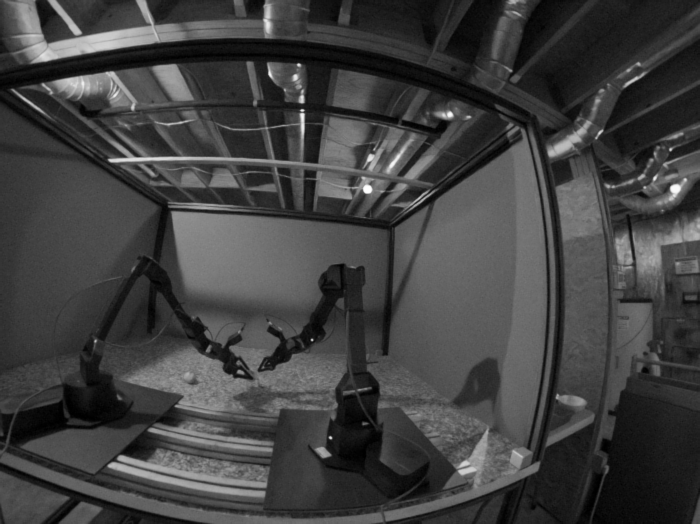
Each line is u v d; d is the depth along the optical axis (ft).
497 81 2.216
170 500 0.804
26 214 1.461
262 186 7.889
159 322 4.376
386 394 2.919
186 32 2.011
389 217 12.418
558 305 1.378
